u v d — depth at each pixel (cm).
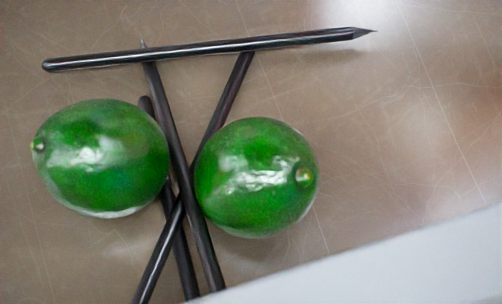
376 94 38.5
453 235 19.8
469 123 37.9
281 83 38.7
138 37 39.8
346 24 40.3
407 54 39.6
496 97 38.5
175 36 39.9
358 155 37.1
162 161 33.2
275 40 38.2
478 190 36.4
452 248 19.6
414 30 40.2
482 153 37.2
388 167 36.8
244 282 34.3
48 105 38.1
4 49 39.4
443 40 40.0
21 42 39.6
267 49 39.6
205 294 34.1
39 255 34.8
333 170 36.7
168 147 34.4
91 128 31.4
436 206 36.0
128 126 32.1
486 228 19.9
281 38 38.2
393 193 36.3
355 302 19.0
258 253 34.9
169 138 35.6
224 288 31.4
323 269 19.3
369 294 19.1
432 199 36.2
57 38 39.7
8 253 34.8
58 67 37.4
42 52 39.4
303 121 37.8
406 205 36.0
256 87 38.6
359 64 39.3
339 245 35.1
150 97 38.3
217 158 31.6
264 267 34.7
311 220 35.6
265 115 38.0
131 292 34.1
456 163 37.0
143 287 32.5
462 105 38.3
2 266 34.5
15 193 36.0
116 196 31.8
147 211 35.7
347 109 38.2
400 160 37.0
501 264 19.5
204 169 32.2
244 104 38.2
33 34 39.8
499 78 39.0
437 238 19.7
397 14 40.6
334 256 19.5
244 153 30.9
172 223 34.0
